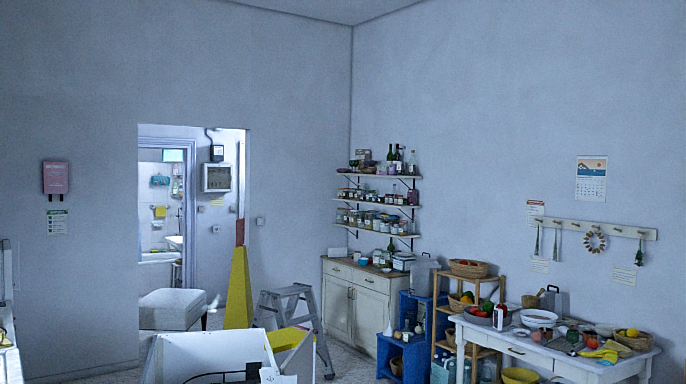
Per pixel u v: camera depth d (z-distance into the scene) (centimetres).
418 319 458.9
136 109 443.6
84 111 421.5
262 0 477.6
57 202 415.2
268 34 506.7
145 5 441.9
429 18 462.8
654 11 306.4
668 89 300.8
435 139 459.4
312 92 538.5
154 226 766.6
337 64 553.2
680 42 295.2
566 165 355.1
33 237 407.6
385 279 463.8
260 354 299.6
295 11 510.2
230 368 295.8
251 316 494.3
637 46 314.8
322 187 553.3
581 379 284.6
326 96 548.3
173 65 458.3
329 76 548.7
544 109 368.4
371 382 438.2
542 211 371.1
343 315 521.4
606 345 299.3
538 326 327.6
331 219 562.5
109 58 429.1
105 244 437.2
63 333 424.0
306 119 536.7
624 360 284.0
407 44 487.8
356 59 556.1
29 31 396.7
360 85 550.9
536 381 360.1
